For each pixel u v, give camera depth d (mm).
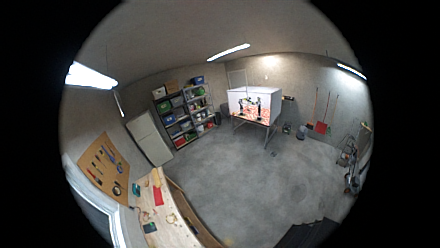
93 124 388
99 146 428
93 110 399
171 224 446
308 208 527
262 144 2328
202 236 613
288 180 1233
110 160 561
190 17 369
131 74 1080
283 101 2313
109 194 260
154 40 537
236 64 2946
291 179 1218
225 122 3889
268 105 2455
